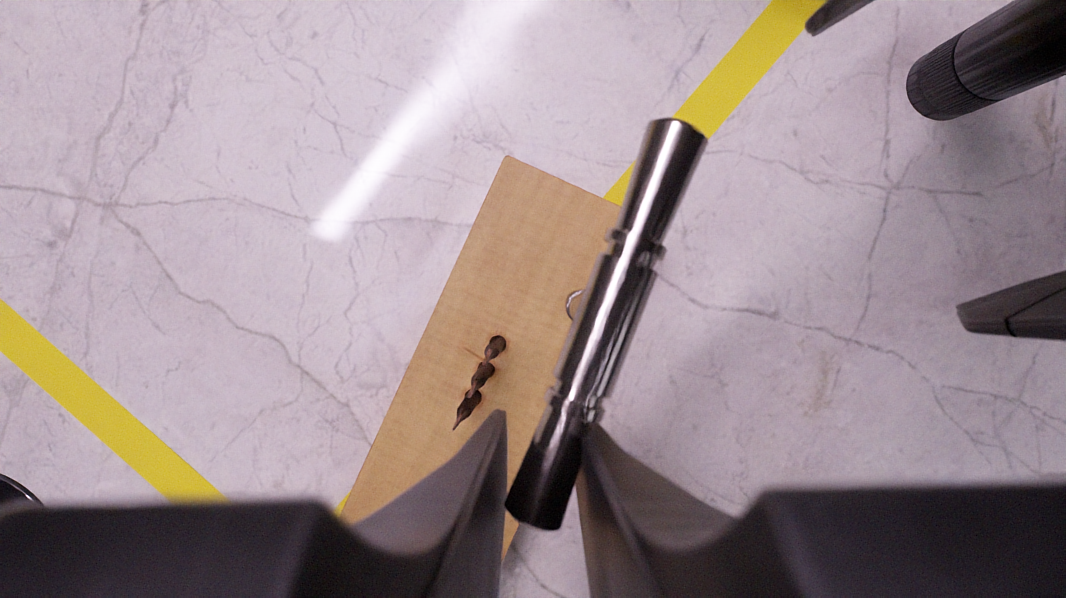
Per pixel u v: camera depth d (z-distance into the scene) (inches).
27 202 10.22
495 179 8.70
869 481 9.61
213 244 10.08
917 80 9.28
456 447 8.72
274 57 10.04
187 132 10.10
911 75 9.46
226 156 10.07
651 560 2.55
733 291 9.71
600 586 4.11
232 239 10.07
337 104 9.99
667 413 9.75
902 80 9.60
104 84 10.17
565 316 8.65
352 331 9.98
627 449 9.78
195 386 10.09
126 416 10.13
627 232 4.58
